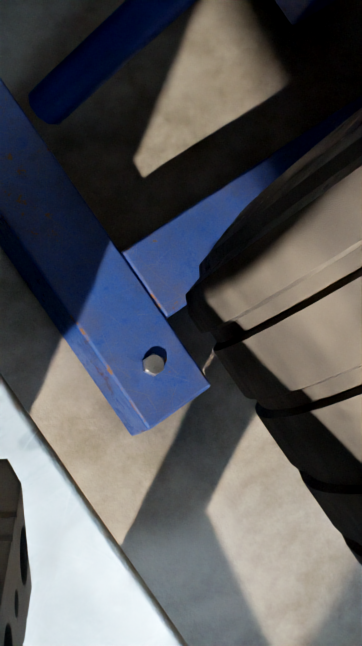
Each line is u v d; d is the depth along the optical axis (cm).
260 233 64.8
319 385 67.2
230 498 131.2
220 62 139.8
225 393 133.1
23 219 122.9
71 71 119.9
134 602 35.6
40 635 34.7
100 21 136.6
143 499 128.6
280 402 74.7
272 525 131.9
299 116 141.4
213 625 128.3
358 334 60.3
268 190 70.2
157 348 124.5
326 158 60.2
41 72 133.6
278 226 61.6
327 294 60.6
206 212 128.5
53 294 123.1
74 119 133.7
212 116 138.3
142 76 136.8
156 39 138.1
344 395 65.0
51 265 122.9
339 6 145.3
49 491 35.5
